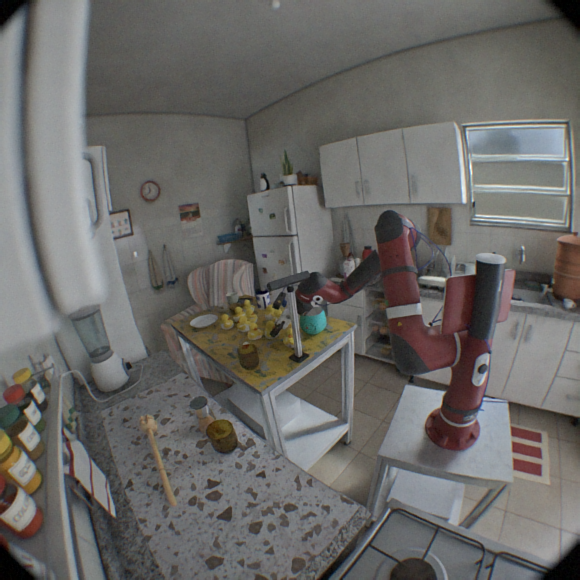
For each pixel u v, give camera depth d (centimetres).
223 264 256.3
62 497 17.0
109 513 36.3
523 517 59.0
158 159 230.4
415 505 75.3
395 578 23.4
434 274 185.7
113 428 66.1
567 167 94.9
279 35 126.0
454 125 122.7
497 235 148.4
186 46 119.4
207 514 40.7
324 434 130.6
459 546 26.2
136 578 23.2
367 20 107.6
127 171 209.2
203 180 274.4
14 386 25.2
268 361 97.8
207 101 221.0
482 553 22.9
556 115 85.3
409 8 89.0
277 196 213.4
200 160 266.4
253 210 242.0
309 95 221.6
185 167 255.0
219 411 76.6
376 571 26.7
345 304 225.4
